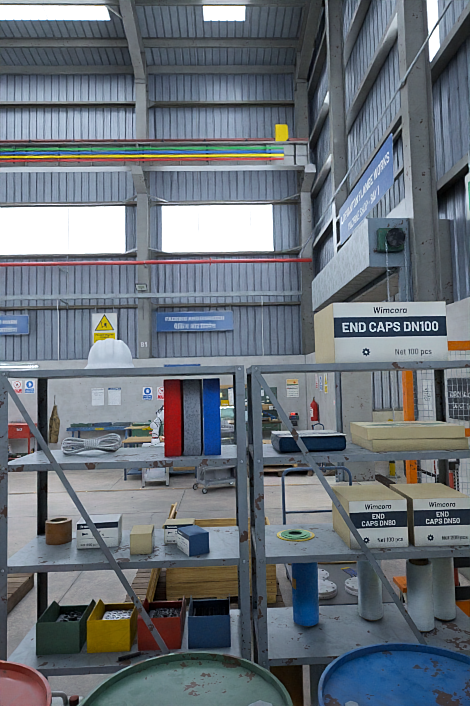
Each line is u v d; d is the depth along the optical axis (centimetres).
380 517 205.5
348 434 844.4
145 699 134.5
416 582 213.8
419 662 149.0
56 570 194.7
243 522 198.1
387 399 1169.3
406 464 353.9
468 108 499.1
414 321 210.6
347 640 208.0
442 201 558.7
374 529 205.1
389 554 199.7
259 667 144.9
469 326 407.2
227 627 205.5
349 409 847.1
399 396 1170.7
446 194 548.0
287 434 219.7
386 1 730.6
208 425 209.7
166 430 208.9
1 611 192.7
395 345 209.3
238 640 210.1
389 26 654.4
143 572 420.2
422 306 211.2
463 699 131.3
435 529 206.1
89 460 202.7
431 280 526.8
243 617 195.8
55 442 1166.3
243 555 197.3
